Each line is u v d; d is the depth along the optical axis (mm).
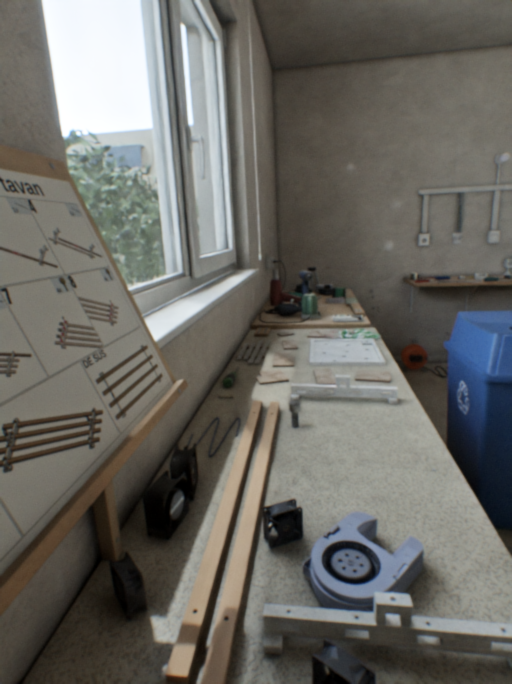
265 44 2964
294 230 3750
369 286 3785
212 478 852
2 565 269
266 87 3049
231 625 509
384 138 3460
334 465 877
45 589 532
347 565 572
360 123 3456
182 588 591
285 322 2142
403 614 469
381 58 3313
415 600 554
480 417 1641
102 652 505
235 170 2077
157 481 711
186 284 1399
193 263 1428
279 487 812
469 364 1691
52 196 487
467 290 3672
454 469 843
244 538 653
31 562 274
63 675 480
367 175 3550
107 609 563
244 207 2117
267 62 3131
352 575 555
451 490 777
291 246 3790
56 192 498
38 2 530
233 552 625
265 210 2913
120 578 538
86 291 477
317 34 2850
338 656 427
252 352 1727
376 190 3571
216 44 1848
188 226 1398
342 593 525
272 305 2662
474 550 633
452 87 3300
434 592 564
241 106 1999
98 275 515
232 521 723
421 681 456
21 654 488
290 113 3511
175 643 490
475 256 3595
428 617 484
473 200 3486
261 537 681
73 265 473
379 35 2910
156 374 555
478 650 467
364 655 486
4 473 295
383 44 3058
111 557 644
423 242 3599
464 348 1810
